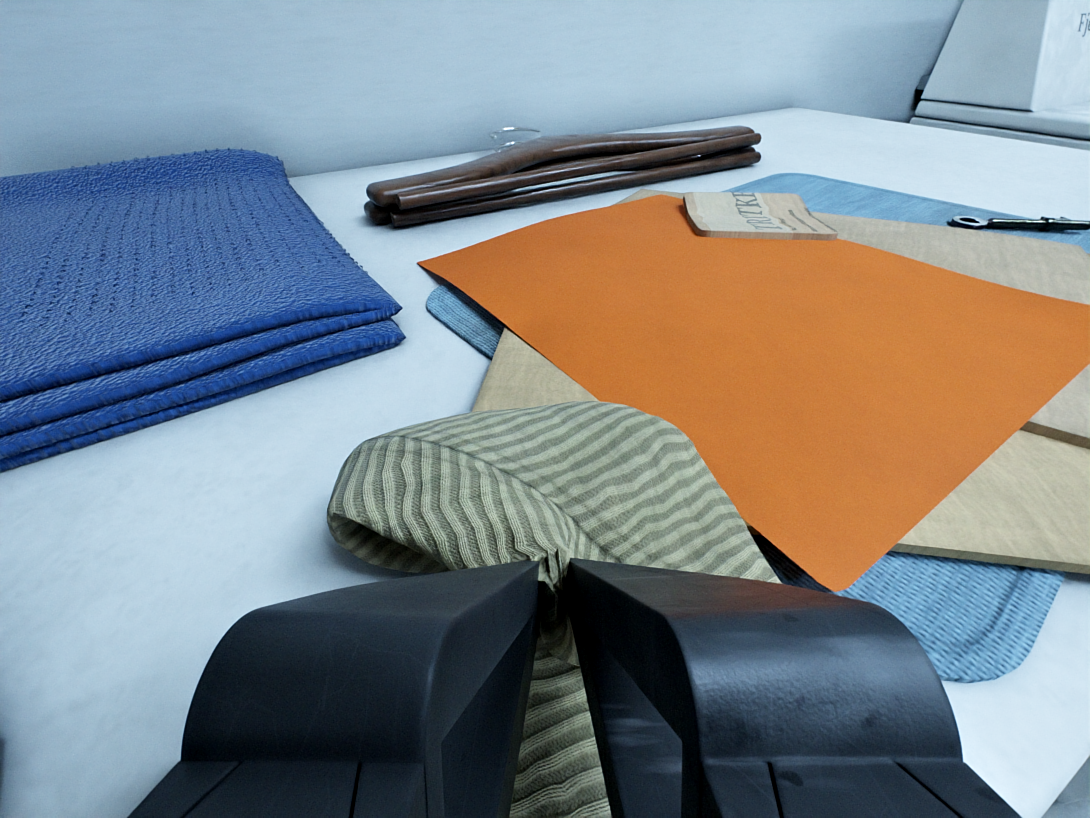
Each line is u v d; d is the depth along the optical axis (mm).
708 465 149
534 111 541
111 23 354
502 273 259
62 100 365
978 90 577
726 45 610
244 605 127
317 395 196
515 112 532
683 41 579
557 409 140
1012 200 369
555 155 425
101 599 129
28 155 373
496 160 384
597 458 124
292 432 179
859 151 498
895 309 214
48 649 119
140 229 297
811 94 727
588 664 83
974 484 142
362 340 210
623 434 127
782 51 657
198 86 396
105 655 118
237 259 254
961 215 339
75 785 98
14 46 339
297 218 314
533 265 263
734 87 653
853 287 231
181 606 127
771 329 203
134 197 346
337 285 227
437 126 501
